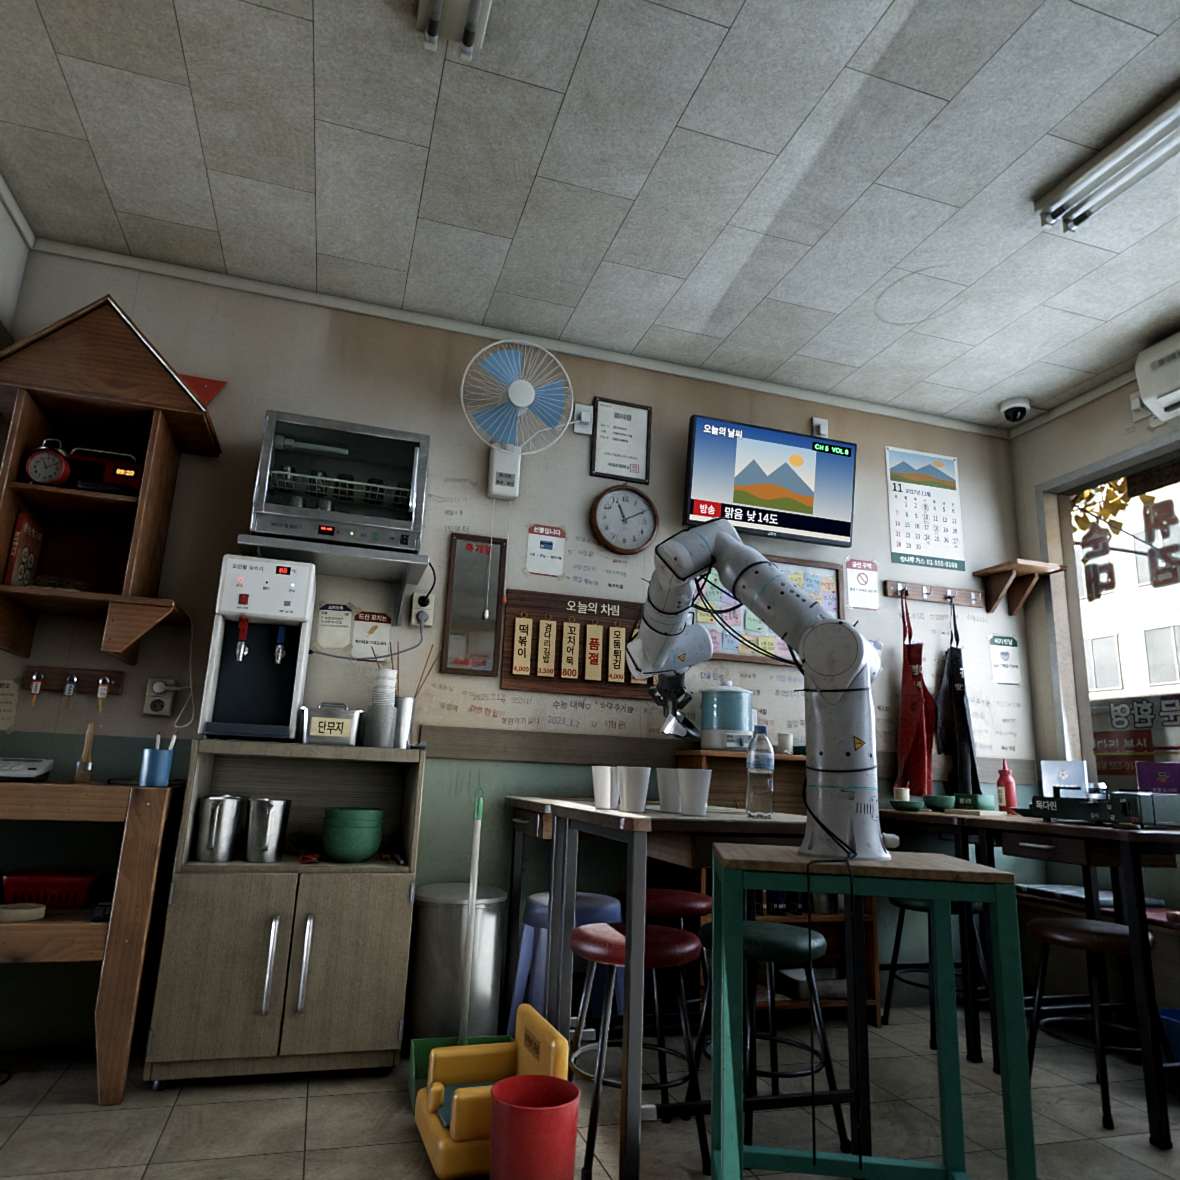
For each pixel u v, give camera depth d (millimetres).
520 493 3013
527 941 2485
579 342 3186
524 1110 1491
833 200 2356
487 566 2907
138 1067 2145
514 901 2622
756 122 2089
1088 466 3372
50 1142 1711
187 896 2067
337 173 2331
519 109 2080
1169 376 2870
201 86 2050
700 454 3103
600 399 3180
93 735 2203
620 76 1969
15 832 2336
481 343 3090
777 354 3213
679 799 1908
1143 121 2018
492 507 2969
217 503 2685
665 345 3181
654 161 2236
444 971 2309
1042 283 2697
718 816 1844
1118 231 2435
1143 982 1990
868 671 1492
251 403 2785
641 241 2571
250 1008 2058
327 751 2254
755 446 3174
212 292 2823
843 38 1844
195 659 2570
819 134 2119
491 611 2878
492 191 2377
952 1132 1473
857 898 1802
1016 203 2337
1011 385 3379
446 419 2985
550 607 2942
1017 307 2836
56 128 2208
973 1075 2351
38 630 2457
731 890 1310
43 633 2459
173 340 2750
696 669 3081
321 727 2283
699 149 2186
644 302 2900
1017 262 2596
